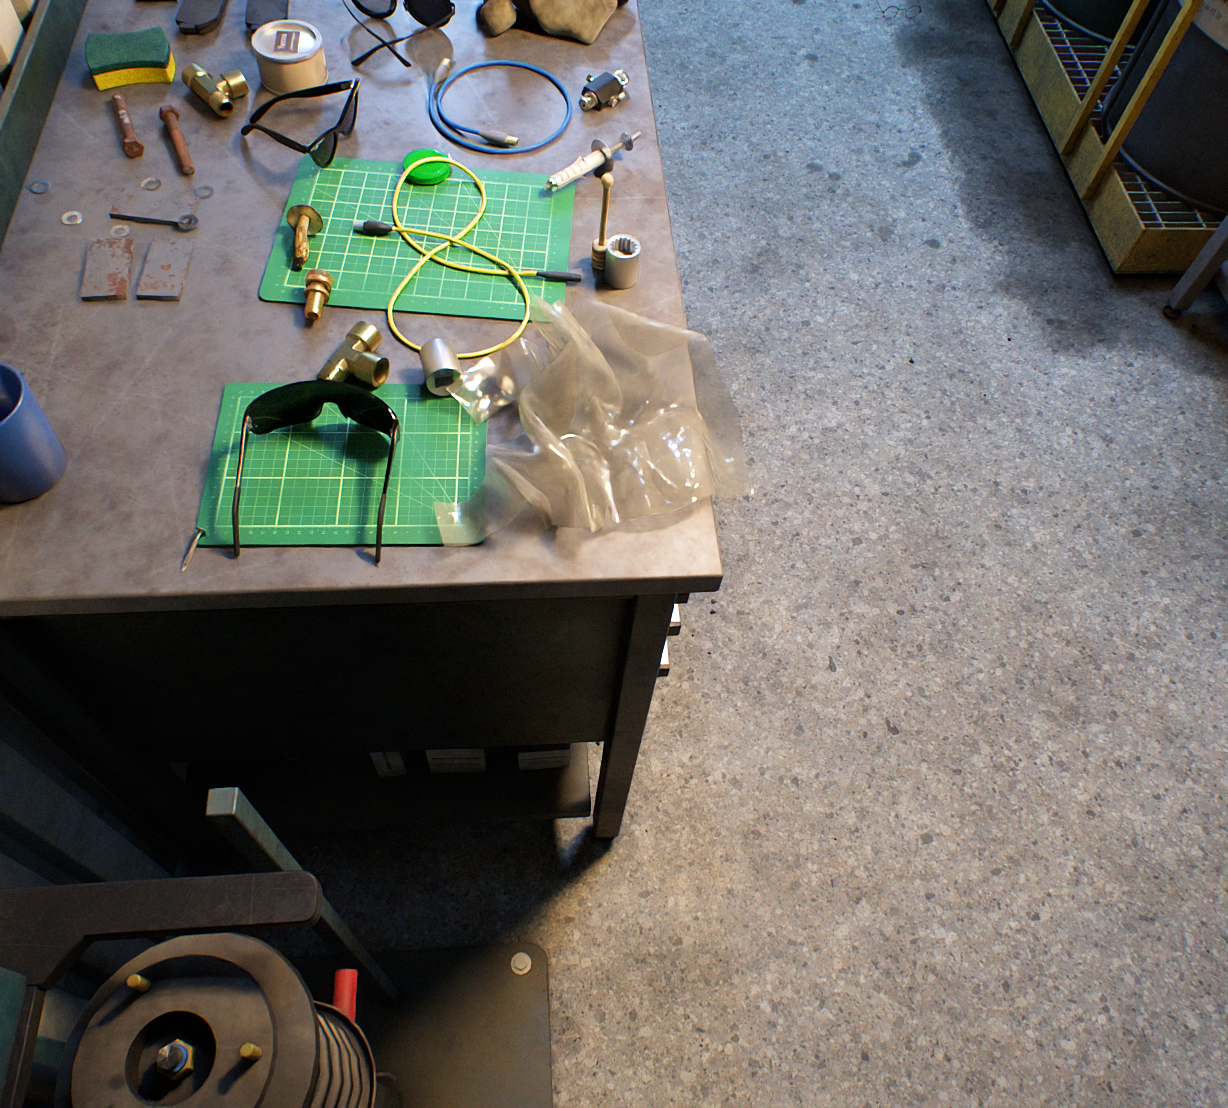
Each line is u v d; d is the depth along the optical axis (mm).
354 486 881
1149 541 2024
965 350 2268
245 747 1237
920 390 2195
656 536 880
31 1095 641
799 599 1896
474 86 1195
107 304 976
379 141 1131
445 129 1141
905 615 1894
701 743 1732
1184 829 1712
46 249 1008
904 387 2196
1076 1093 1486
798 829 1665
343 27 1239
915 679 1825
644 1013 1502
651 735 1733
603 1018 1494
